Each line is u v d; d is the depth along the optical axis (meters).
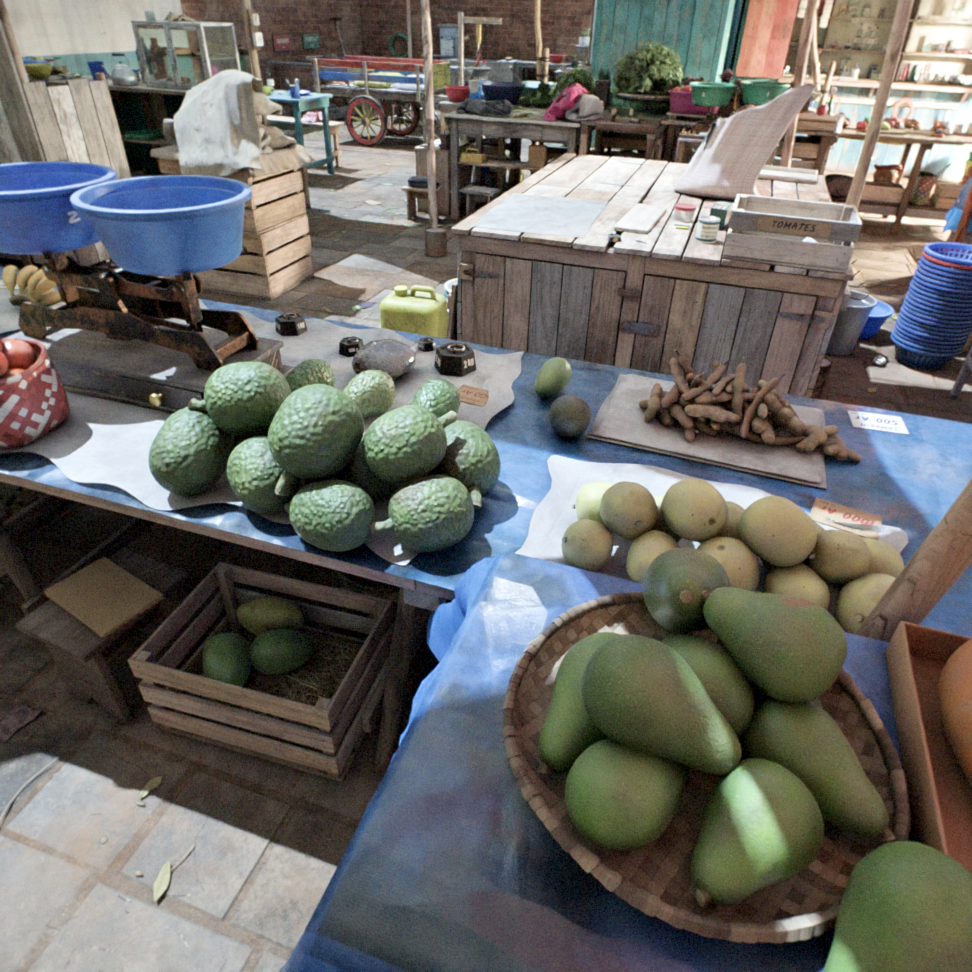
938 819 0.505
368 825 0.536
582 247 2.476
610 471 1.283
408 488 1.039
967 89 7.085
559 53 11.247
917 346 3.389
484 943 0.469
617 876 0.471
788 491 1.248
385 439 1.028
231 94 3.538
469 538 1.113
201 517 1.140
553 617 0.724
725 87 4.463
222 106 3.545
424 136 8.326
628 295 2.513
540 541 1.106
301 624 1.715
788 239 2.266
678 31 6.808
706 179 3.061
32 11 6.612
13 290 1.849
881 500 1.232
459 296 2.772
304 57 10.298
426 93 4.607
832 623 0.535
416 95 8.016
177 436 1.119
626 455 1.336
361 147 8.407
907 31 8.597
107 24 7.387
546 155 5.278
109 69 7.515
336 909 0.484
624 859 0.517
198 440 1.128
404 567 1.052
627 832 0.478
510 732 0.565
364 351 1.538
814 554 0.947
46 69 5.529
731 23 7.512
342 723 1.480
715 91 4.489
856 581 0.933
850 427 1.451
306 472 1.037
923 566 0.706
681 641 0.597
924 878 0.410
